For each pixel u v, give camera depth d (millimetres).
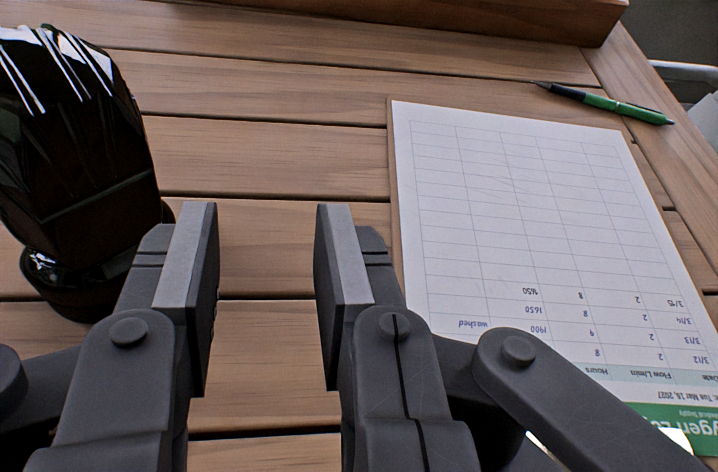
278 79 419
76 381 62
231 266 306
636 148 445
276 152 369
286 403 262
